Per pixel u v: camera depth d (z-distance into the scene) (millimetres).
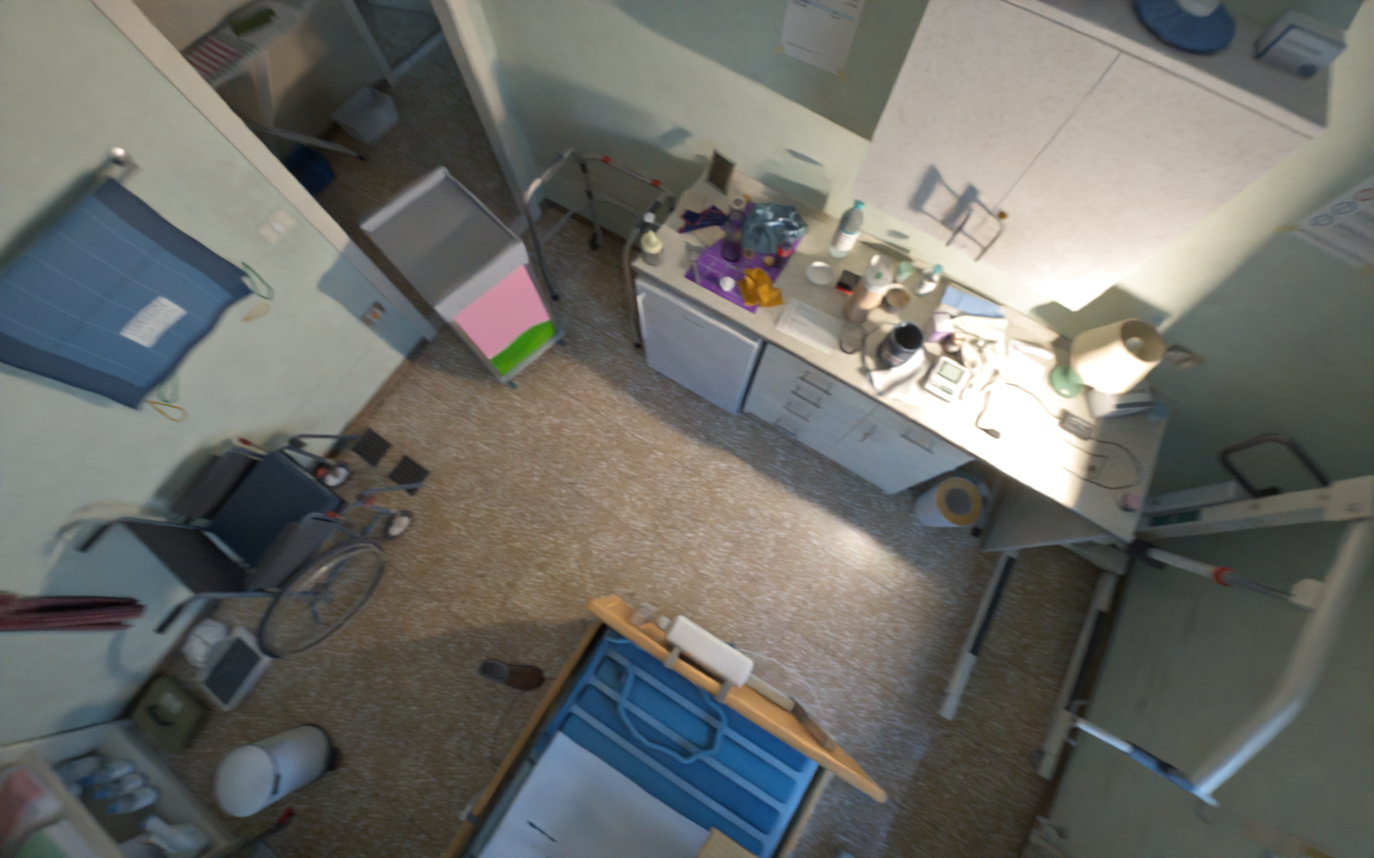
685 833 1585
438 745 2115
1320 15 790
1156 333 1422
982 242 1351
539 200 2994
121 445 1594
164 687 2098
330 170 3123
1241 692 1550
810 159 1740
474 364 2727
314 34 2874
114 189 1194
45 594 1579
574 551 2402
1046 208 1165
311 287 1964
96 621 1681
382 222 2007
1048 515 2024
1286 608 1556
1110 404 1595
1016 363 1746
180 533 1747
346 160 3234
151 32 1152
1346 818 1138
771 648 2259
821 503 2480
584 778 1632
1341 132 894
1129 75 860
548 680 2211
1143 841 1571
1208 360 1476
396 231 1991
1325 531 1561
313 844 1974
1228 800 1411
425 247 1963
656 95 1873
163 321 1442
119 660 1960
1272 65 801
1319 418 1399
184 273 1437
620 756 1659
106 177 1182
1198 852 1404
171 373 1532
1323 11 784
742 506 2476
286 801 2027
